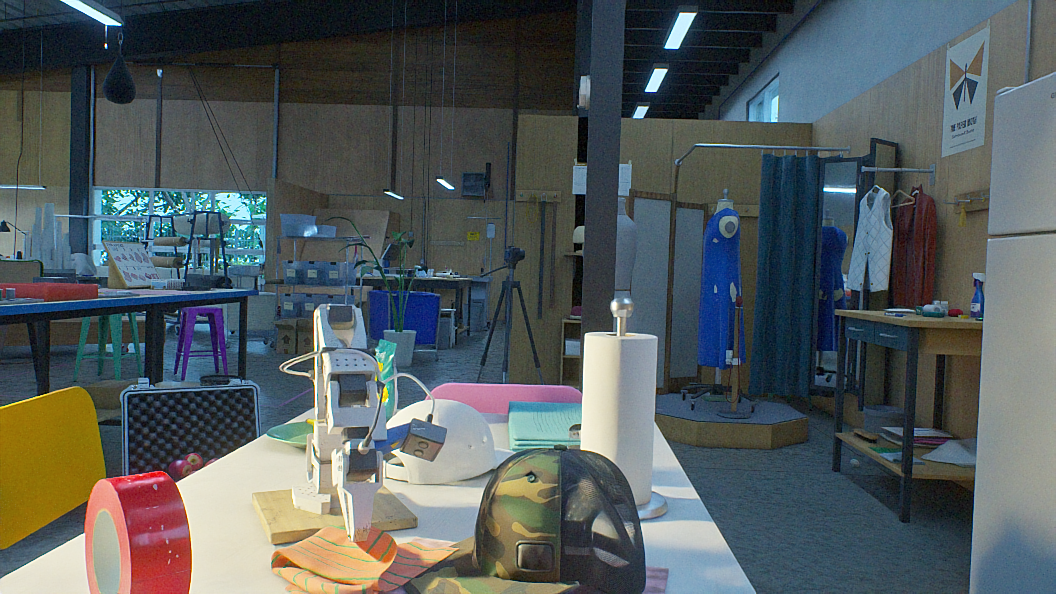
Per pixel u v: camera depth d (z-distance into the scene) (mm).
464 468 1185
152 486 680
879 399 5061
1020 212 2378
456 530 972
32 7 14992
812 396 6699
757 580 2779
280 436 1406
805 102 7241
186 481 1144
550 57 15969
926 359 4629
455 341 10783
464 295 16171
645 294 6101
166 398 3145
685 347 6909
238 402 3303
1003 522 2409
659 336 6201
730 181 7010
